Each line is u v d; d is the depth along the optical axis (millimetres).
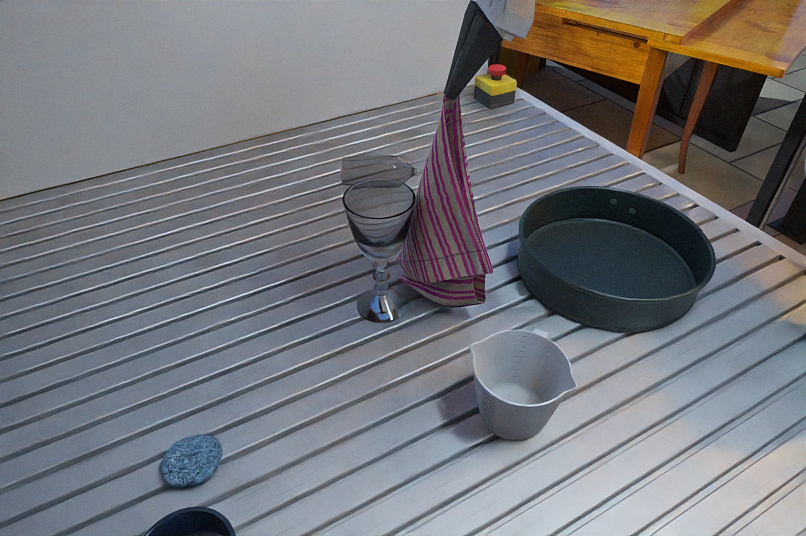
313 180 1086
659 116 2922
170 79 1060
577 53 1824
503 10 517
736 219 1003
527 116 1289
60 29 932
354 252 926
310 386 726
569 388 629
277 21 1096
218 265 901
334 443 670
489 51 582
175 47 1033
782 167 1676
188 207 1018
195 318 814
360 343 788
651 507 609
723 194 2390
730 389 725
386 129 1240
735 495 619
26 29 910
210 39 1055
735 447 663
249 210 1017
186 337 791
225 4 1034
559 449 660
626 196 949
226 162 1134
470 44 580
